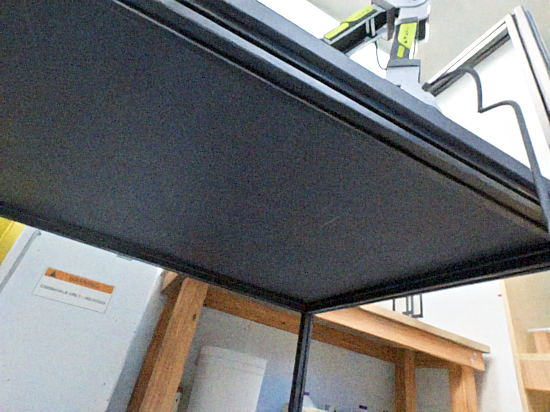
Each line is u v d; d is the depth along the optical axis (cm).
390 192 51.0
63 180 71.1
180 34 30.6
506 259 59.2
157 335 147.7
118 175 64.1
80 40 37.8
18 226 121.3
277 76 32.3
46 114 51.5
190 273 104.8
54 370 99.0
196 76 38.9
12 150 63.9
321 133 42.9
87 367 102.8
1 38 39.9
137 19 30.0
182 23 29.4
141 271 121.1
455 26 188.3
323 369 194.1
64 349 102.1
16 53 41.5
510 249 58.5
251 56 30.9
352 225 62.6
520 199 41.6
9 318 99.2
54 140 57.7
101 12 34.1
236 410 123.0
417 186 48.4
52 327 102.9
